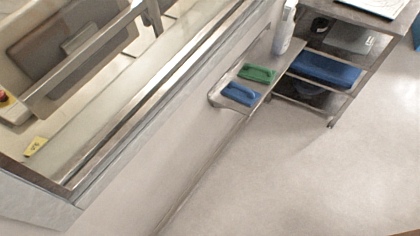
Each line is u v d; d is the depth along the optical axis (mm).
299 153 1900
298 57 1742
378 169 1847
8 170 551
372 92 2098
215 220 1722
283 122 2000
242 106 1166
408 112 2024
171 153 1186
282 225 1706
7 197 552
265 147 1921
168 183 1367
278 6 1291
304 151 1906
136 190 1093
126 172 942
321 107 1889
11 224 624
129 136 851
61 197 723
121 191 989
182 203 1763
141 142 883
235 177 1834
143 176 1076
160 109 895
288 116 2020
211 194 1789
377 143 1925
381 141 1931
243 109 1160
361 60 1458
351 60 1458
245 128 1983
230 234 1687
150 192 1231
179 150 1245
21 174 583
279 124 1994
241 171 1851
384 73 2169
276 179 1826
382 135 1950
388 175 1830
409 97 2077
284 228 1698
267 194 1786
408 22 1246
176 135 1125
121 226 1167
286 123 1996
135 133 855
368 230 1689
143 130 864
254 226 1705
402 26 1237
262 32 1288
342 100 1910
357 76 1690
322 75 1681
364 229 1691
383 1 1280
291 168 1856
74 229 863
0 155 517
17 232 655
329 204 1756
